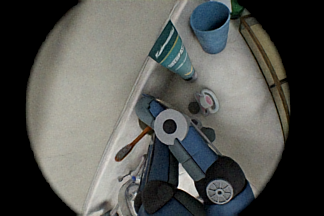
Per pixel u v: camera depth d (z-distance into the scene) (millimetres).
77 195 296
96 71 179
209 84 270
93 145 256
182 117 90
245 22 192
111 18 153
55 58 126
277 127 197
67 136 193
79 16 121
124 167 378
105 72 193
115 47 183
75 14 116
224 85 253
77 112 188
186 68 216
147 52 241
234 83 243
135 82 255
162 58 169
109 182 362
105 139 279
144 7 180
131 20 177
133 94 261
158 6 198
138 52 224
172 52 171
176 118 92
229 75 249
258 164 209
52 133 168
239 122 234
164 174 92
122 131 278
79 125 203
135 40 204
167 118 95
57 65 132
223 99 253
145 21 197
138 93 256
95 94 199
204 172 77
